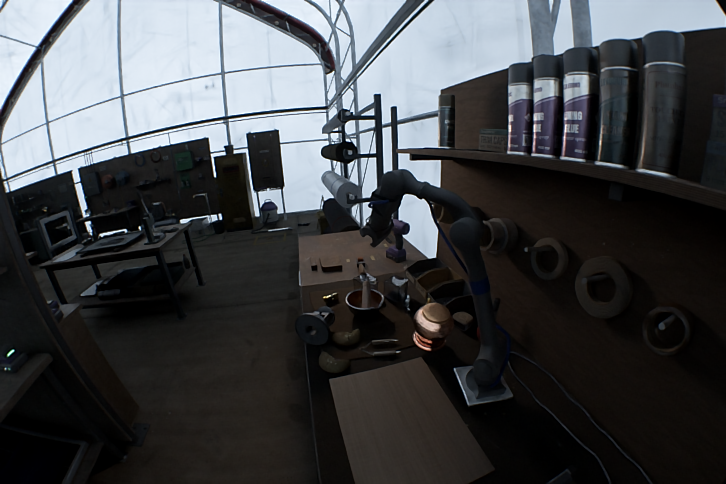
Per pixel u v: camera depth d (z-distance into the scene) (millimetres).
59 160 4038
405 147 2453
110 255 1995
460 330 875
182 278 2717
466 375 662
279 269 3486
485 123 806
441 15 1379
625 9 401
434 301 995
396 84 2367
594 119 309
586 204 491
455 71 1430
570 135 344
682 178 258
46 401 854
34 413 863
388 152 2951
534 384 603
